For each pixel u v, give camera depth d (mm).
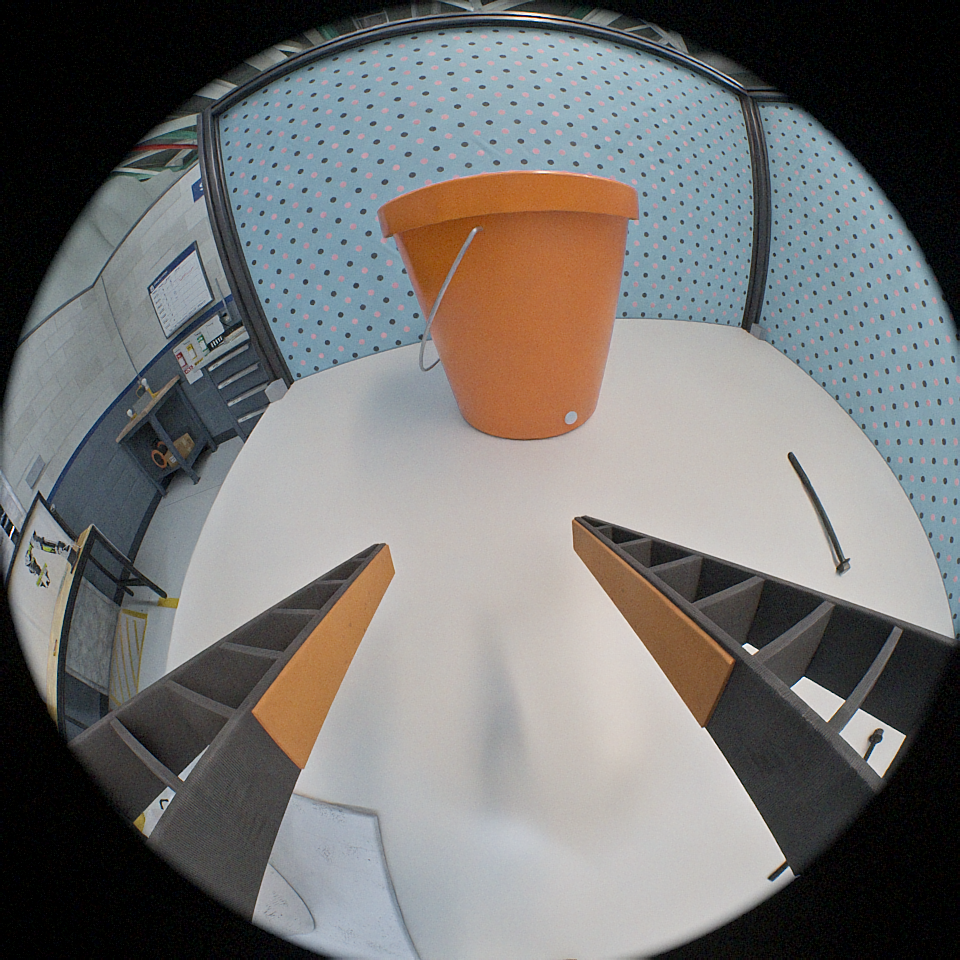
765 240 349
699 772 113
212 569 285
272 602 251
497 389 297
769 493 256
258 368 1309
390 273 488
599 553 77
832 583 165
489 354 264
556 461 328
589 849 91
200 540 322
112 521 1174
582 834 102
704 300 555
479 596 242
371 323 561
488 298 216
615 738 152
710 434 328
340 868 70
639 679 178
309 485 358
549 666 197
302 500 342
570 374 282
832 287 232
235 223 287
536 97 199
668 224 415
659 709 158
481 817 123
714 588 51
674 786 112
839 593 154
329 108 152
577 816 115
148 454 1749
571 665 195
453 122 248
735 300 540
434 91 176
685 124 178
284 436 454
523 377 279
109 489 1165
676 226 415
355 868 73
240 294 399
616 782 128
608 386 415
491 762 153
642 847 80
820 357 368
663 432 339
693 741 133
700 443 320
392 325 574
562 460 328
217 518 347
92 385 807
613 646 199
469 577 254
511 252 180
